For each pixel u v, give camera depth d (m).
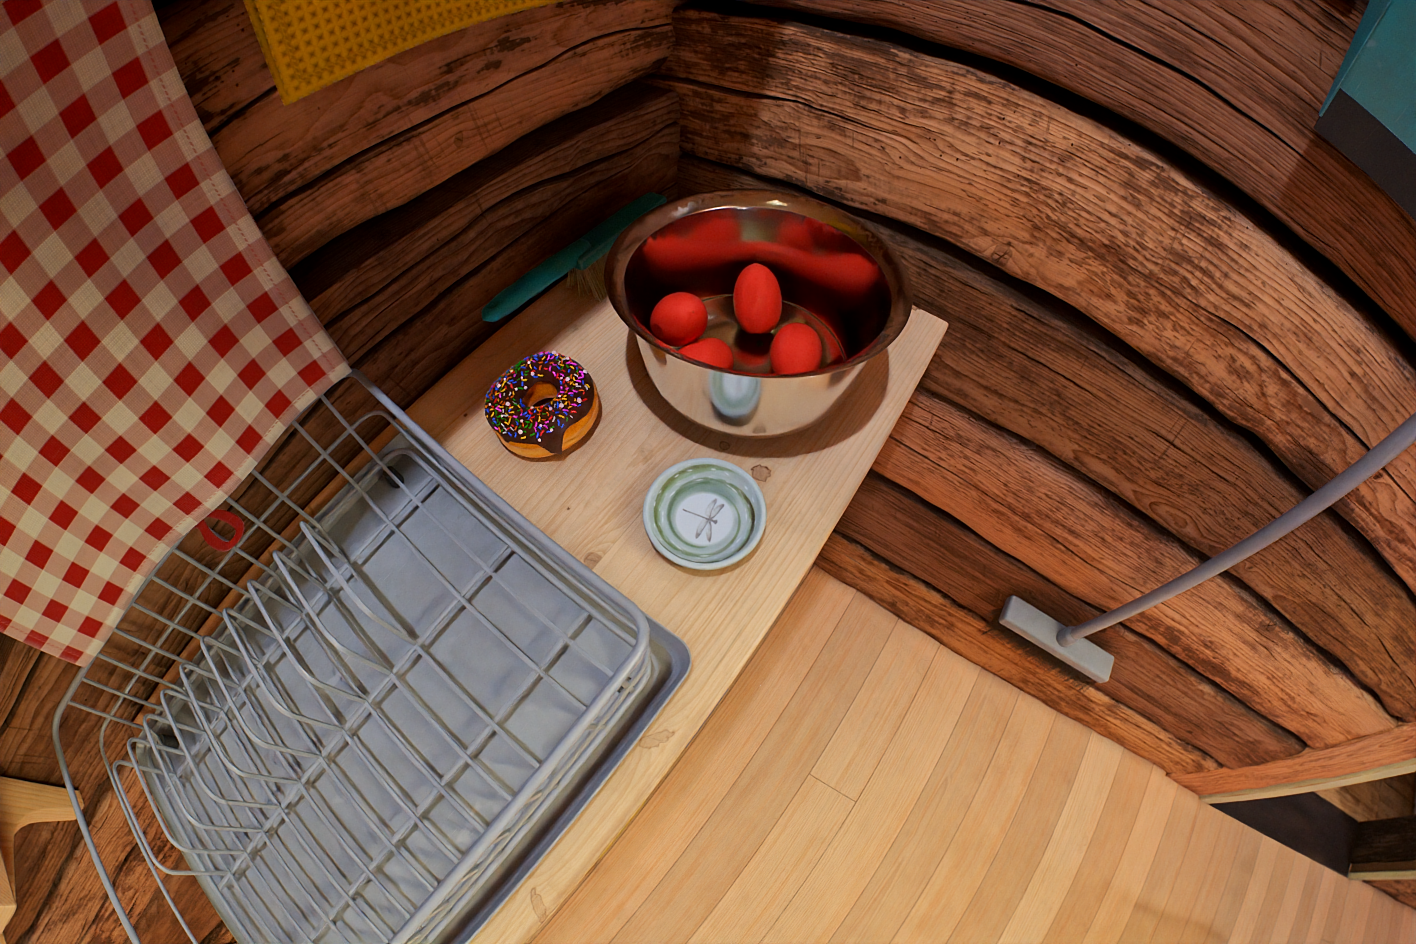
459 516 0.405
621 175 0.575
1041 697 1.078
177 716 0.279
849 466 0.442
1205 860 0.767
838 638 1.220
